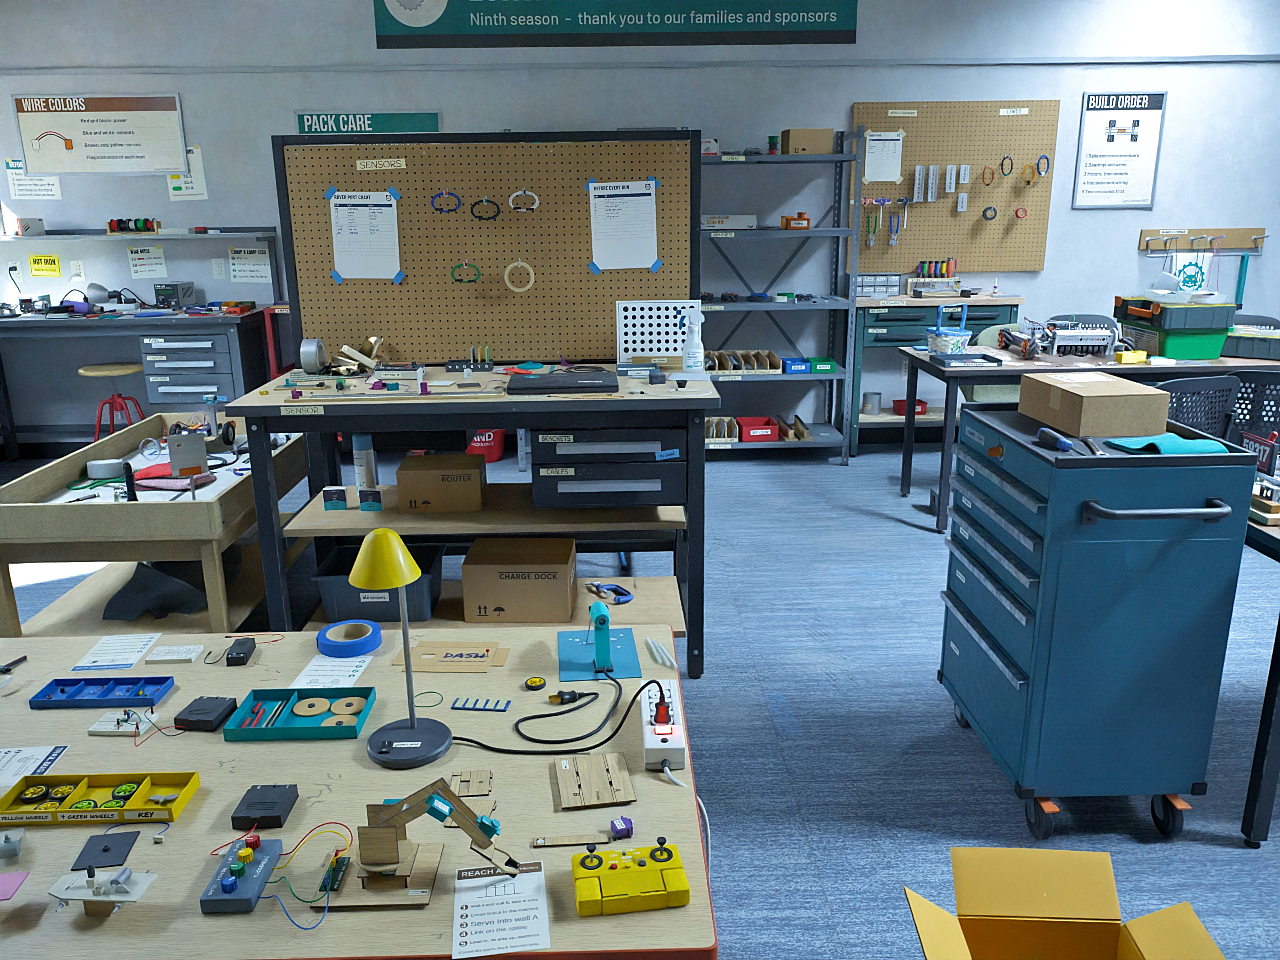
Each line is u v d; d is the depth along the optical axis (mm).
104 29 5265
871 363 5841
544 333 3366
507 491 3317
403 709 1569
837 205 5574
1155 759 2211
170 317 5014
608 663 1683
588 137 3202
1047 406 2397
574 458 2859
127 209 5517
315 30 5287
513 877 1170
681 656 3217
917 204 5575
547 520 3008
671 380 3052
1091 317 5522
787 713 2851
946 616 2716
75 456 3433
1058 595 2097
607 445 2816
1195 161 5565
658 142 3205
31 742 1487
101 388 5787
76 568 4083
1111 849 2238
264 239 5400
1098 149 5531
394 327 3350
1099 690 2161
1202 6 5346
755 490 5046
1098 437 2266
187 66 5323
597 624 1670
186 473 2906
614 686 1634
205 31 5277
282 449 3453
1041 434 2211
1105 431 2264
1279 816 2348
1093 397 2239
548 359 3391
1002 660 2278
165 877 1183
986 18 5340
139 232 5363
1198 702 2174
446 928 1093
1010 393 4942
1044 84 5437
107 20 5253
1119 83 5444
